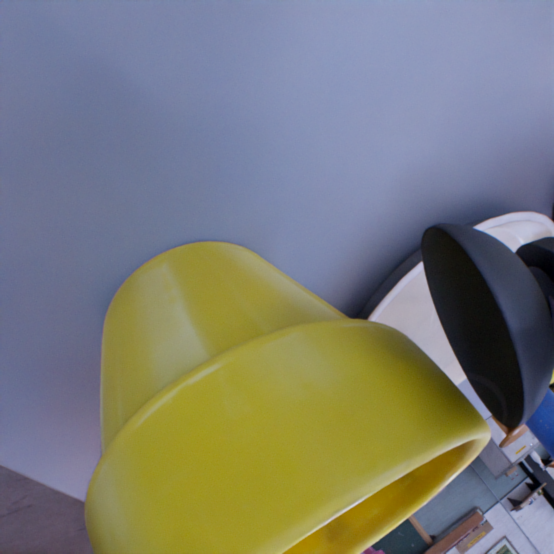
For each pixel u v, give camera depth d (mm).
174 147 61
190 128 59
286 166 84
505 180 143
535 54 85
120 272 77
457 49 74
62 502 1011
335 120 79
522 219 148
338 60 63
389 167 105
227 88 56
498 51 80
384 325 71
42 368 79
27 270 57
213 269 75
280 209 96
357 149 92
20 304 61
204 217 82
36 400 84
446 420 59
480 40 74
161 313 65
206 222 83
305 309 72
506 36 75
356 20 56
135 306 69
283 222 101
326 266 130
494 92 95
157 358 58
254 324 62
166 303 66
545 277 56
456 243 58
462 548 4248
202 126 60
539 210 182
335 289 145
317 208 104
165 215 73
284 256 113
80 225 60
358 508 137
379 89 76
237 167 75
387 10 56
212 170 72
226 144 68
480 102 96
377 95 78
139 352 60
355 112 80
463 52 76
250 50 51
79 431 107
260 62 55
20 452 91
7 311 60
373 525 135
